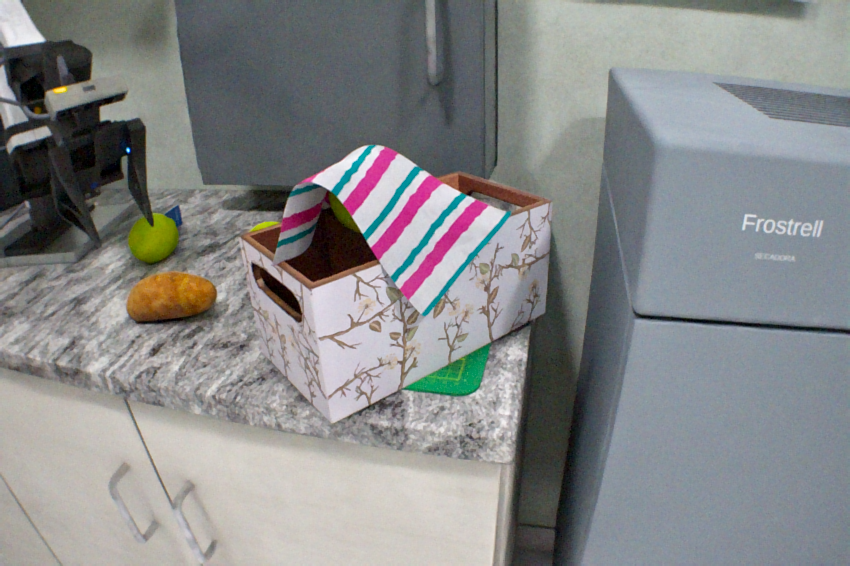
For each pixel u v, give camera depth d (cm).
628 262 45.7
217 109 78.2
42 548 82.9
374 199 40.5
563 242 91.5
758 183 34.4
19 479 71.2
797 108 47.5
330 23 68.8
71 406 56.7
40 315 60.4
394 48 68.7
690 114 42.2
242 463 52.8
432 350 47.9
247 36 71.9
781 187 34.1
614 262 56.1
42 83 57.5
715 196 35.6
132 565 73.9
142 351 53.4
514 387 47.2
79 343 54.8
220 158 81.9
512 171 87.9
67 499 69.1
